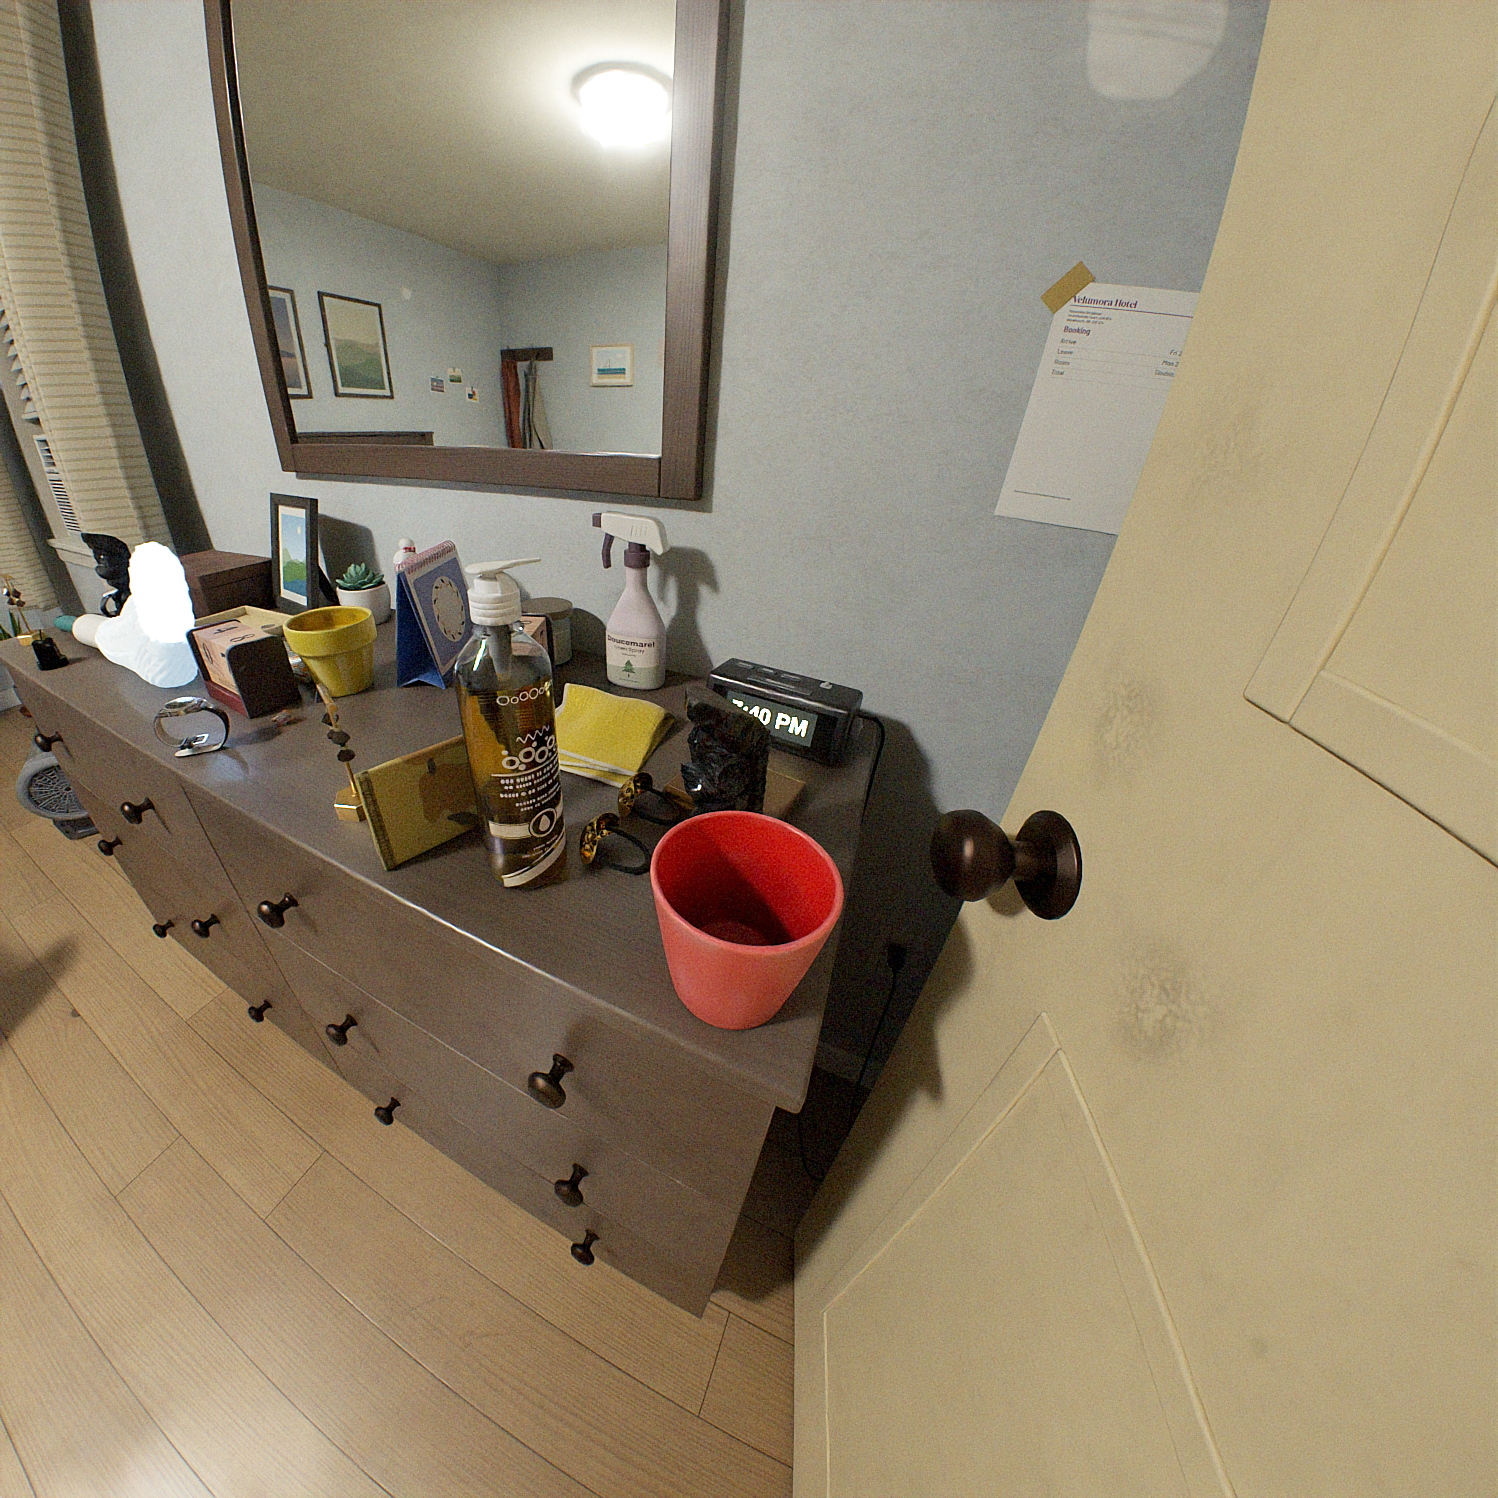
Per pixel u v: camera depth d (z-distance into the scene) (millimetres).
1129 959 219
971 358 474
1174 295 391
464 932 350
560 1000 355
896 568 584
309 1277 678
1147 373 421
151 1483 446
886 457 541
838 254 482
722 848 338
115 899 1258
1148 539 236
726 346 559
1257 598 176
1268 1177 138
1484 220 96
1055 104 370
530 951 340
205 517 1141
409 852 402
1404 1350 88
